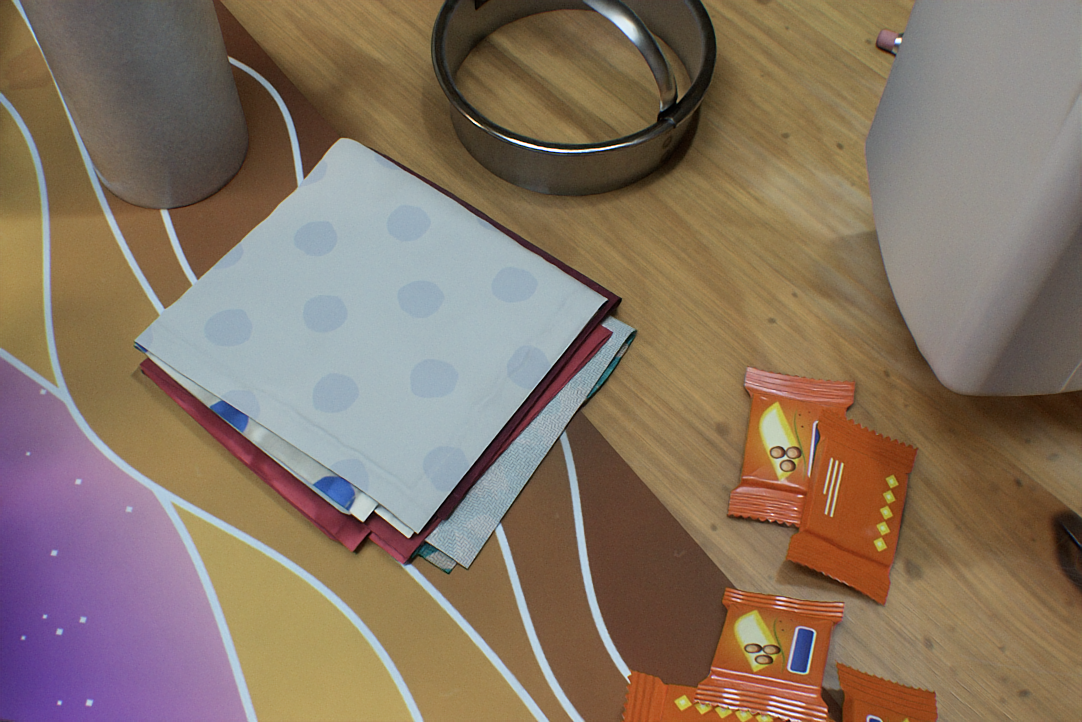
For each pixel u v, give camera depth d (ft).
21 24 1.730
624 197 1.594
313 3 1.753
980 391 1.253
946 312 1.226
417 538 1.352
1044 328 1.168
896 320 1.505
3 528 1.386
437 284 1.459
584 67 1.694
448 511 1.359
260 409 1.387
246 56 1.698
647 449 1.430
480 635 1.323
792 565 1.364
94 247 1.557
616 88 1.676
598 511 1.387
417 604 1.340
